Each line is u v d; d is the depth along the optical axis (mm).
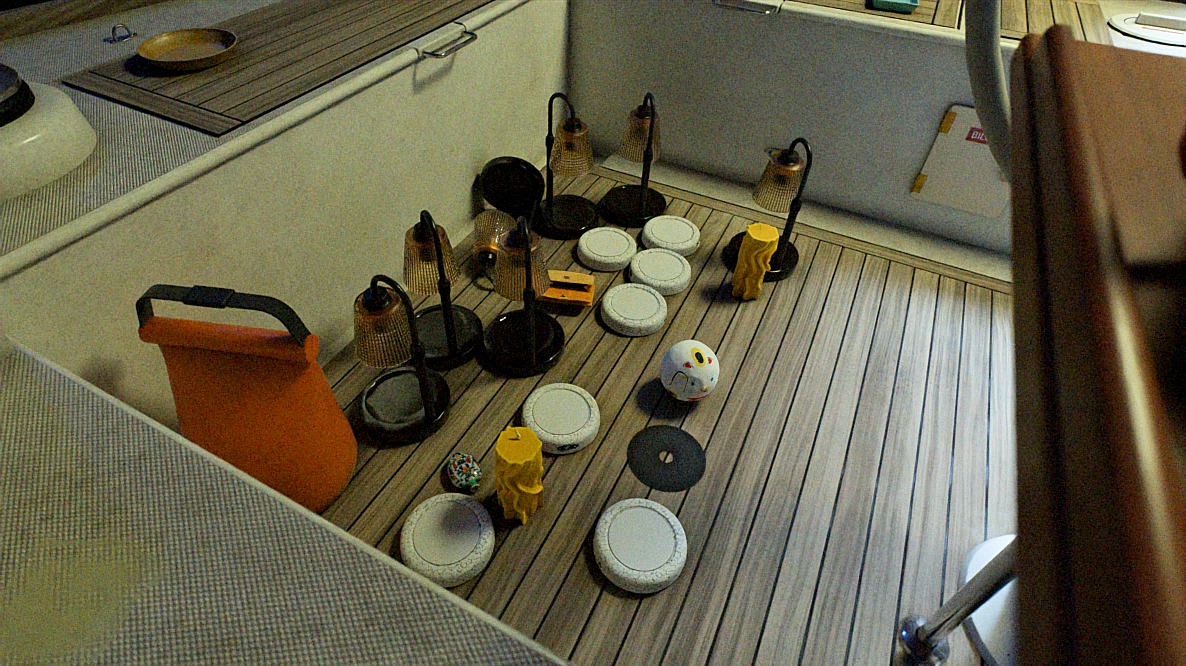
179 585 402
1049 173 229
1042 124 262
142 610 390
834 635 799
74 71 978
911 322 1234
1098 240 178
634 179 1604
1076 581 122
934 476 976
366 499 922
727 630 800
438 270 979
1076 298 168
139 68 992
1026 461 157
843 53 1321
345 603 396
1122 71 318
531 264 950
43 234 669
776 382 1110
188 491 451
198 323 747
